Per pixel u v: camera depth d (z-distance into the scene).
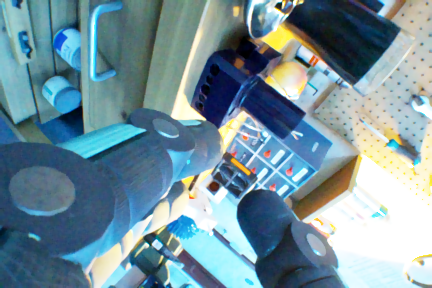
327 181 0.850
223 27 0.222
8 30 0.613
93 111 0.431
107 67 0.342
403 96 0.590
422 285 0.806
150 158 0.058
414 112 0.592
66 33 0.768
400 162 0.674
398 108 0.611
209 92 0.265
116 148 0.053
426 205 0.685
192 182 0.634
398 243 0.832
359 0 0.281
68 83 0.885
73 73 0.945
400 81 0.578
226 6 0.200
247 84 0.244
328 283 0.079
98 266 0.064
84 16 0.315
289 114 0.250
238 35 0.261
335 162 0.824
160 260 0.681
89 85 0.400
